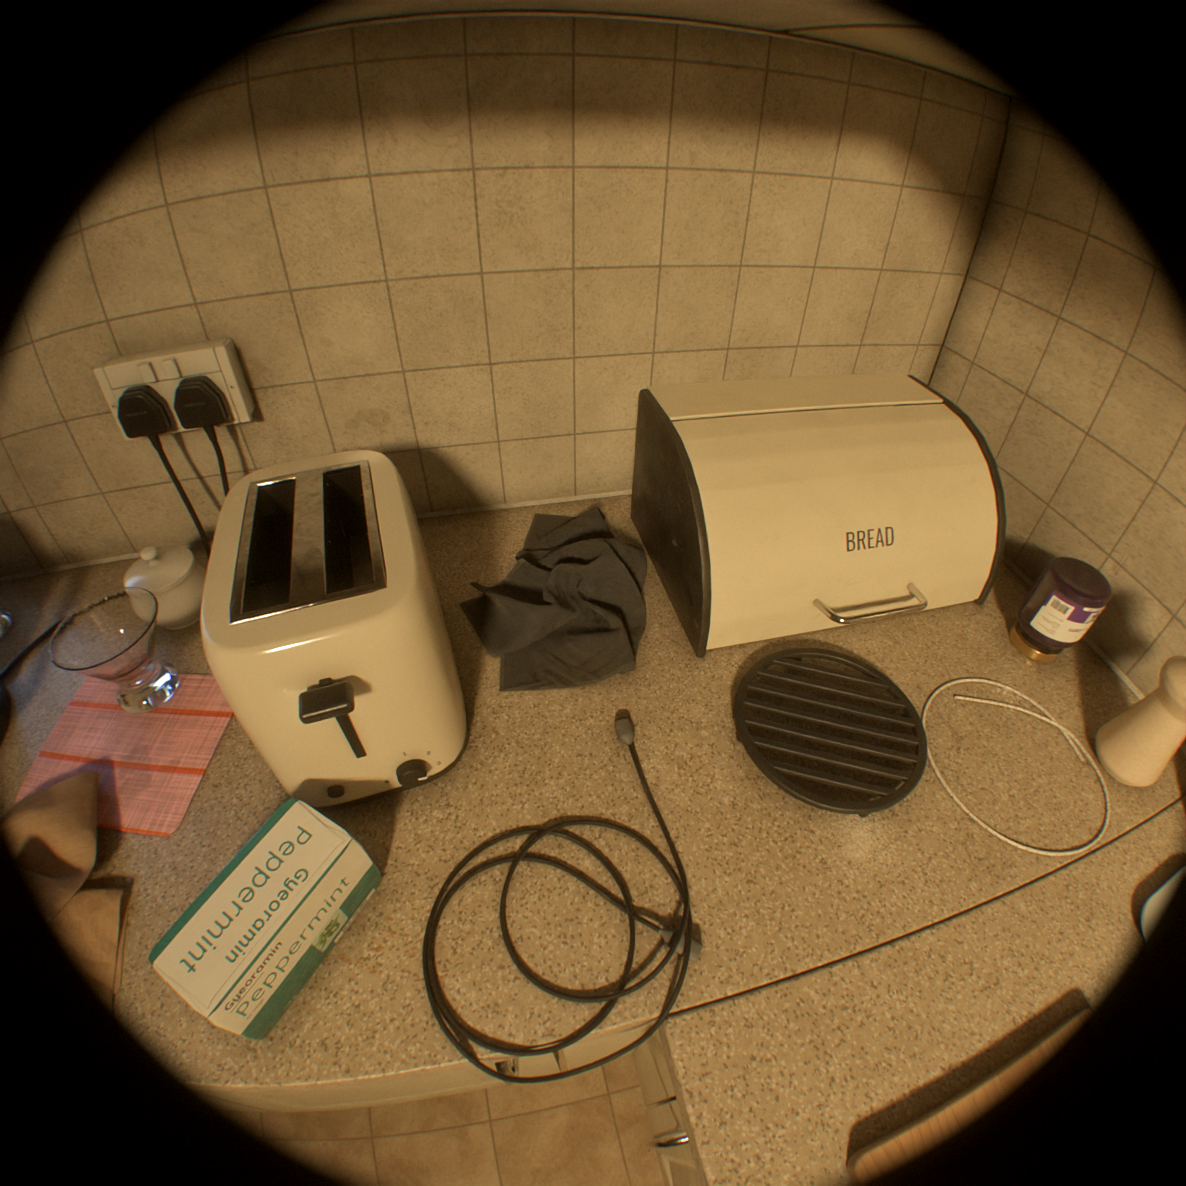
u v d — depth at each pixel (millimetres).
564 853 435
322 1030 335
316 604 364
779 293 667
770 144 550
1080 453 590
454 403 667
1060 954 367
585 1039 359
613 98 494
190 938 305
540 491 779
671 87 497
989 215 638
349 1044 330
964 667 583
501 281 589
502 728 518
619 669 548
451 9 402
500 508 778
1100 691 558
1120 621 568
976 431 619
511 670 567
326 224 510
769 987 366
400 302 578
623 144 525
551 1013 352
